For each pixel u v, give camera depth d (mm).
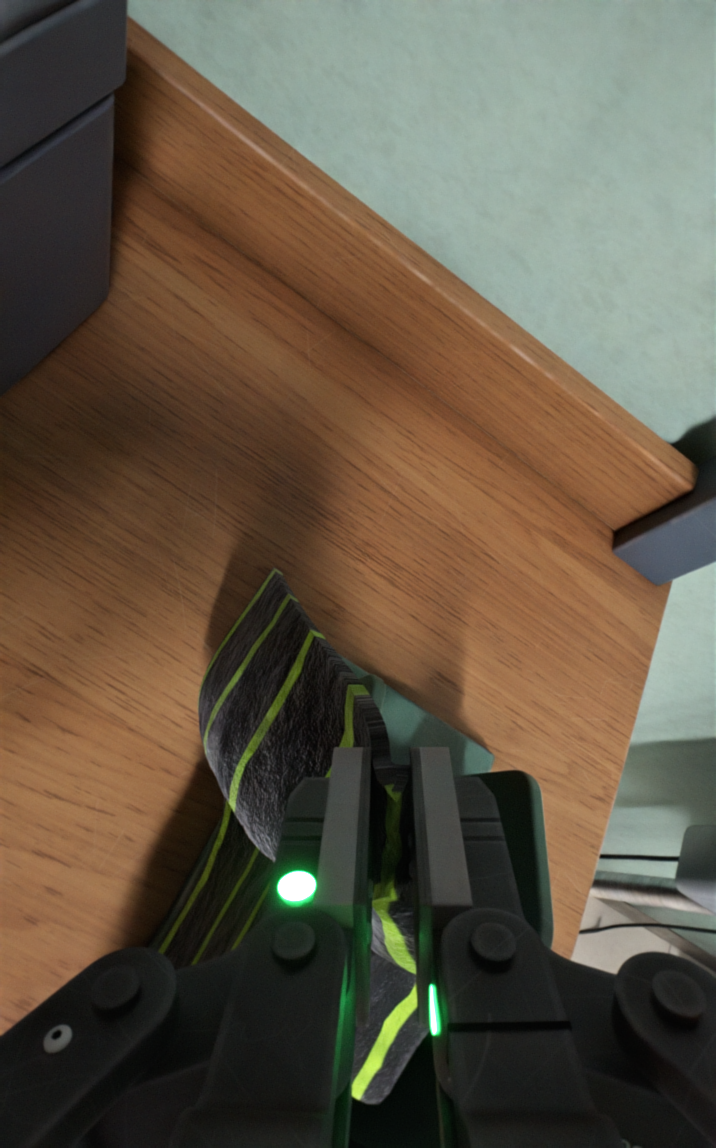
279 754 155
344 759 108
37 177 205
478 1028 63
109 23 194
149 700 261
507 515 366
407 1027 174
